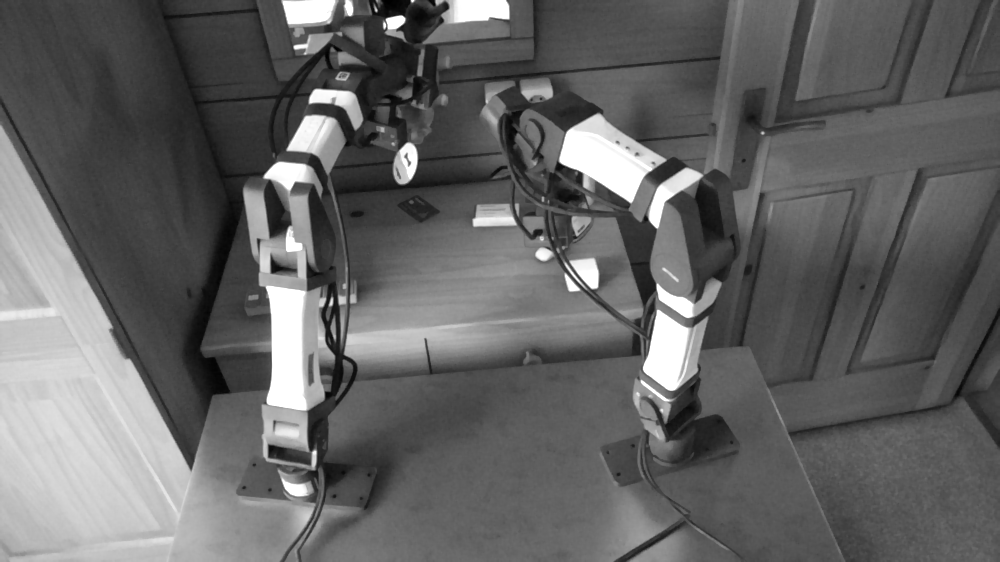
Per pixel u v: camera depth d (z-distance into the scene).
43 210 0.982
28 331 1.114
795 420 2.132
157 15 1.381
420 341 1.390
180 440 1.318
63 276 1.053
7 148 0.922
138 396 1.218
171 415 1.286
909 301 1.894
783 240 1.690
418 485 1.147
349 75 1.094
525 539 1.071
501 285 1.423
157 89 1.350
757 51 1.372
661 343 1.009
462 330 1.359
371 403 1.271
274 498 1.134
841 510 1.990
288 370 1.045
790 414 2.110
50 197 0.989
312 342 1.061
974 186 1.681
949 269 1.842
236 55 1.481
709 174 0.878
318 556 1.071
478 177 1.696
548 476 1.144
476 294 1.409
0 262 1.035
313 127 1.033
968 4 1.384
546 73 1.548
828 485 2.046
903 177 1.623
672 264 0.885
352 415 1.254
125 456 1.320
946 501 1.992
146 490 1.386
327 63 1.150
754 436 1.175
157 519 1.443
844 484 2.046
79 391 1.207
